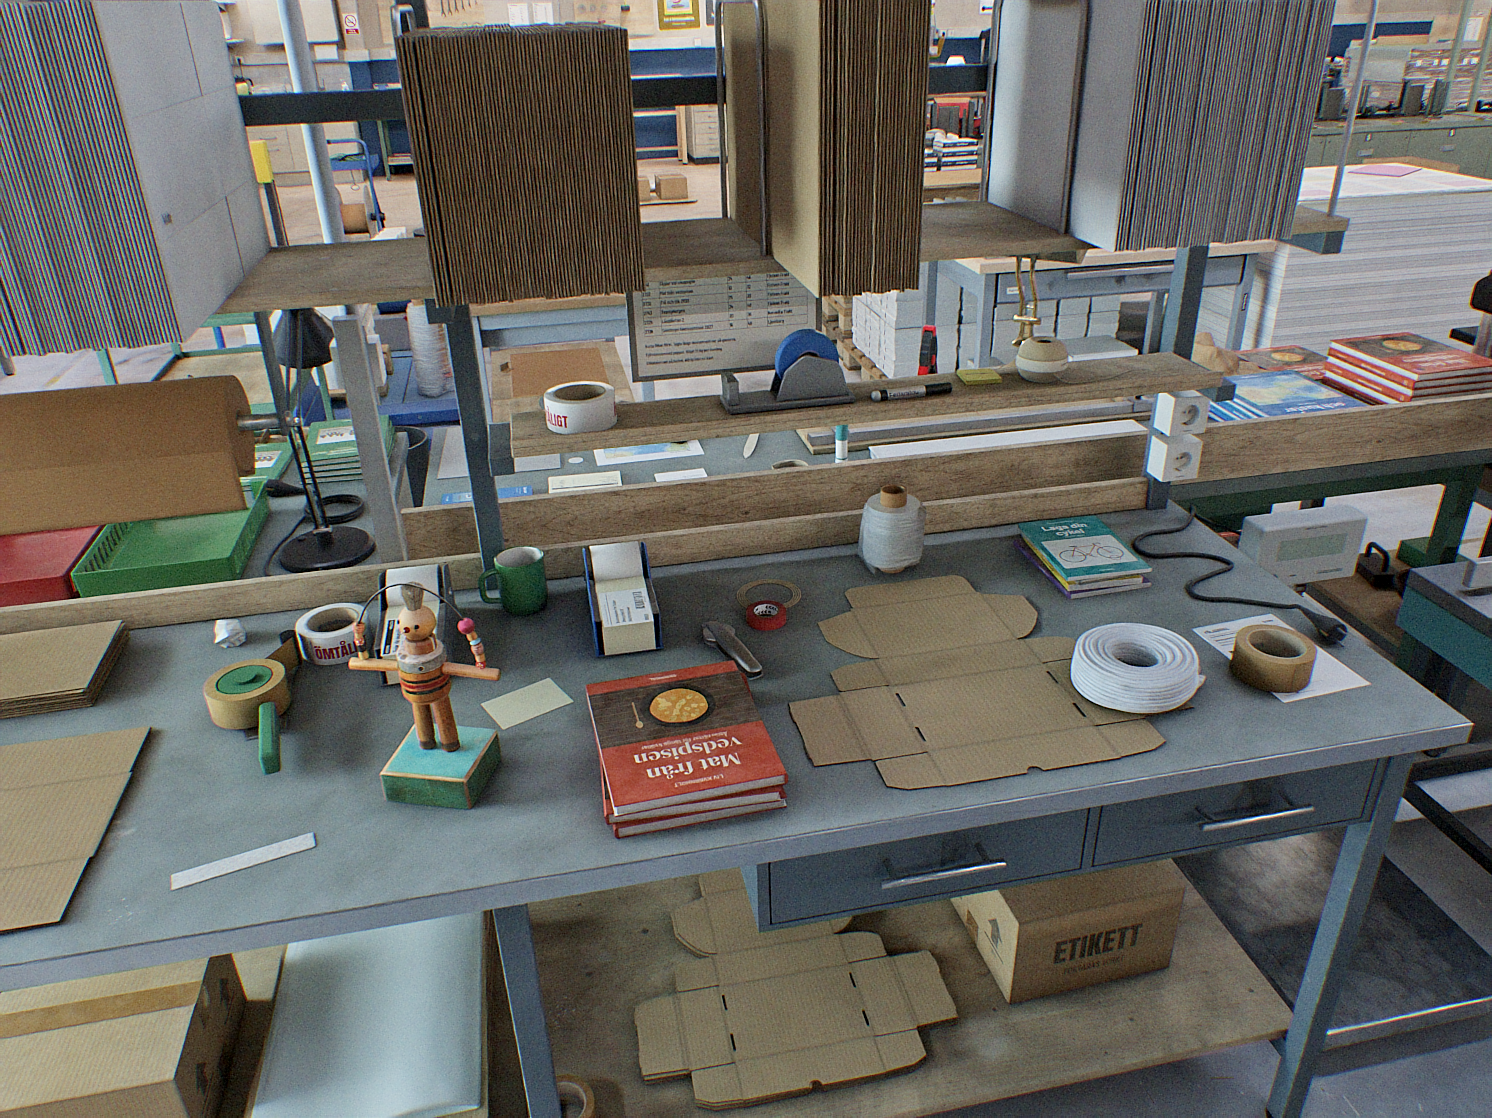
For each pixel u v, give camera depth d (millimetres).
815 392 1727
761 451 2415
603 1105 1772
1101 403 2527
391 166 12861
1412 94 7798
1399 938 2168
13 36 979
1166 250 4123
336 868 1283
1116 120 1343
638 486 1961
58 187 1038
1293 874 2331
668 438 1653
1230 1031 1865
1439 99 7639
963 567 1908
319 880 1266
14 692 1575
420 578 1703
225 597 1799
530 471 2346
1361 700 1528
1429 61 9347
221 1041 1821
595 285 1254
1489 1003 2045
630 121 1188
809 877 1413
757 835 1315
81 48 991
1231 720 1495
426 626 1306
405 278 1359
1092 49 1378
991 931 1958
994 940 1950
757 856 1314
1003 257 4066
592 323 3897
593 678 1628
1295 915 2229
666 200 10594
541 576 1786
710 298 1738
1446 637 2207
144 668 1684
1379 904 2249
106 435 1485
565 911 2151
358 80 12301
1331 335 4449
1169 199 1371
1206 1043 1845
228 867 1287
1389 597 3074
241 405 1593
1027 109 1571
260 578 1811
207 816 1372
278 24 11789
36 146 1020
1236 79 1320
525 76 1142
